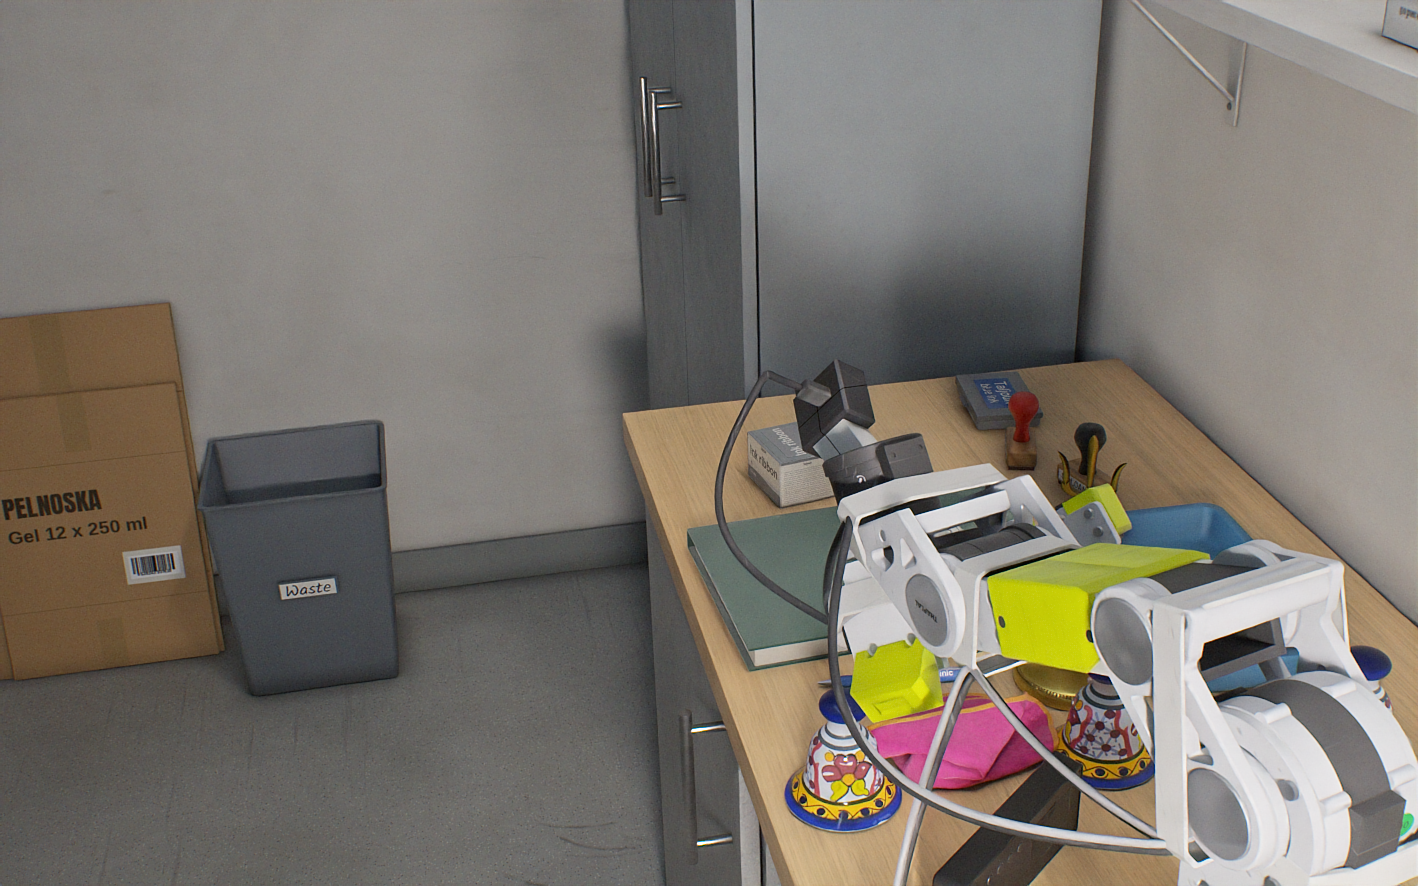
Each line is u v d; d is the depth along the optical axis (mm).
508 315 2974
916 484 838
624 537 3218
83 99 2656
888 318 1927
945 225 1889
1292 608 635
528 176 2866
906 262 1900
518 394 3047
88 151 2693
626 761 2672
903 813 1156
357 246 2858
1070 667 701
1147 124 1770
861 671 849
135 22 2620
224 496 2911
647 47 2357
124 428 2856
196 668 2953
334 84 2728
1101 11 1851
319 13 2672
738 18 1733
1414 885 1076
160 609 2949
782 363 1925
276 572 2749
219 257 2817
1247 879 633
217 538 2694
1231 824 614
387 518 2825
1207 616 612
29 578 2889
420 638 3023
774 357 1919
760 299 1882
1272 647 657
